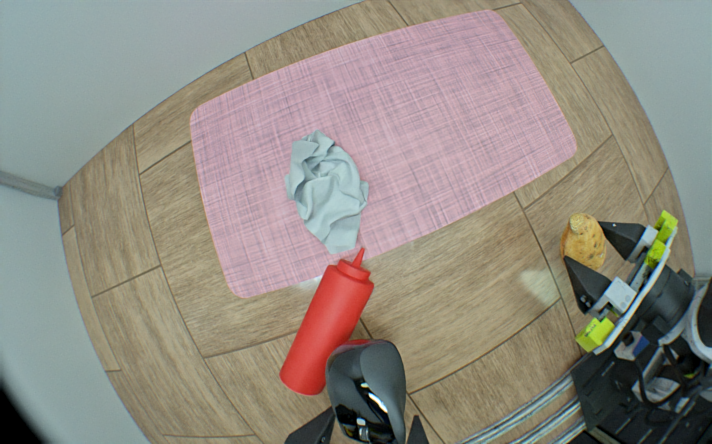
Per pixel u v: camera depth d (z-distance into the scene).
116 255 0.298
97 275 0.283
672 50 0.265
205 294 0.295
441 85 0.378
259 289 0.300
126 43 0.239
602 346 0.126
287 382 0.224
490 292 0.304
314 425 0.152
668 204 0.329
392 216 0.329
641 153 0.358
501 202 0.336
